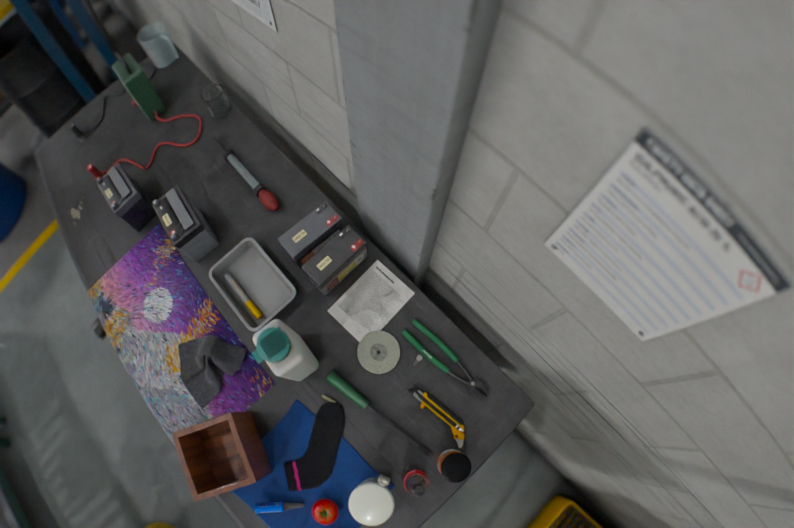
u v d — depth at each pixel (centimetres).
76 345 172.2
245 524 75.4
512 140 47.5
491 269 77.8
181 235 85.9
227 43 106.1
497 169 54.2
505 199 57.7
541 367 92.1
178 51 126.5
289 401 86.3
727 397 42.4
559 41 32.0
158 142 111.0
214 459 79.0
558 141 41.4
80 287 183.7
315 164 123.0
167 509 147.4
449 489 80.3
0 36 146.6
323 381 88.2
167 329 90.6
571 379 82.5
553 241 54.5
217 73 142.1
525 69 37.7
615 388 68.5
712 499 61.5
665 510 87.9
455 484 80.7
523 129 44.5
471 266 84.5
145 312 91.8
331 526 76.4
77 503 142.1
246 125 113.2
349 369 89.4
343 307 94.5
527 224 57.6
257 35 84.7
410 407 86.8
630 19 25.0
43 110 174.0
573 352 73.2
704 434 51.9
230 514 76.0
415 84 46.1
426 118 49.7
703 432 51.9
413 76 45.2
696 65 23.1
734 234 29.0
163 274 95.6
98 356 171.1
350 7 43.8
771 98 19.4
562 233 51.6
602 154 37.5
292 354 70.8
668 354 48.9
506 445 165.0
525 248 62.6
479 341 117.6
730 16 18.3
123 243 98.6
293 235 90.5
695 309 39.0
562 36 31.4
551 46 33.1
